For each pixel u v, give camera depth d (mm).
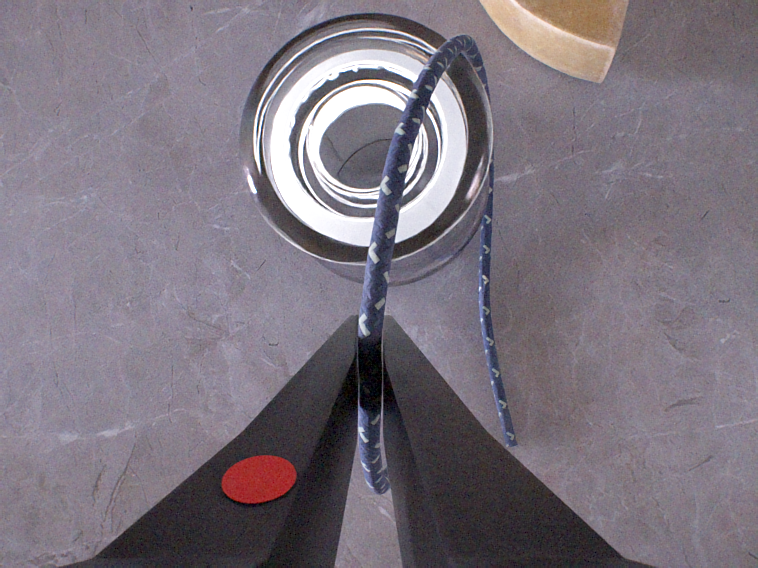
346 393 92
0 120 262
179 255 248
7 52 265
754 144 225
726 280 222
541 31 213
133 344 246
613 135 232
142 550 59
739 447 217
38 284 254
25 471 247
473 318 232
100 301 250
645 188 229
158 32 258
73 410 247
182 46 256
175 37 256
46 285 253
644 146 230
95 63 260
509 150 236
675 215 226
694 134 228
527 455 225
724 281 222
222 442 239
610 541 219
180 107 253
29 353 251
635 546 218
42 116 260
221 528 62
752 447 216
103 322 249
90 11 262
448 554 59
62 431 247
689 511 217
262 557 59
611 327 225
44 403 249
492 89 239
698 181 227
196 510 64
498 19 227
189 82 254
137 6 260
